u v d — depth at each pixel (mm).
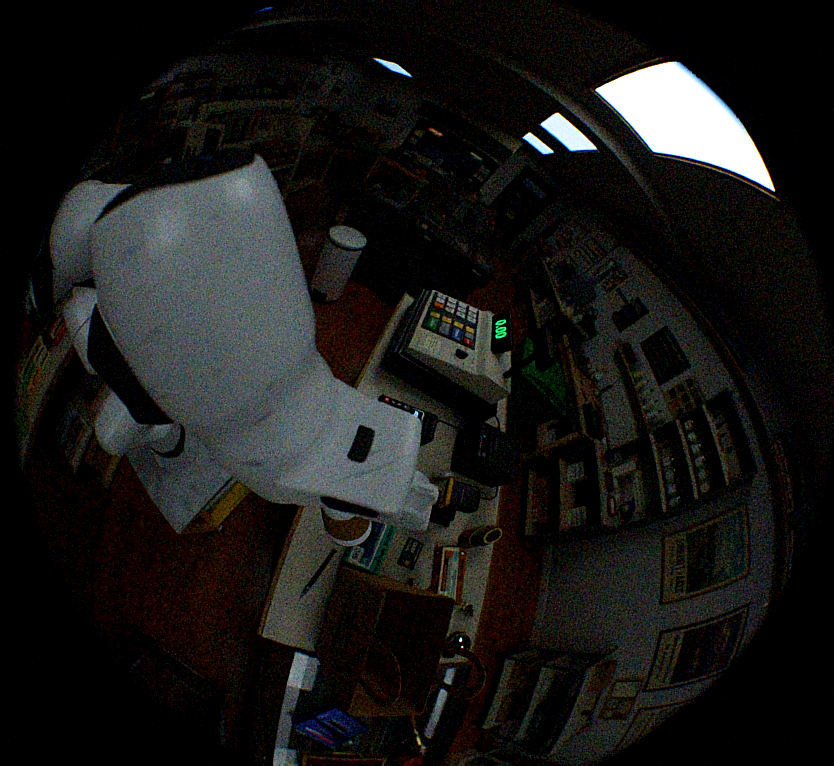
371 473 128
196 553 784
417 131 4436
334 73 2087
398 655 338
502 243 6145
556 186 4755
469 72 1358
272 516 1145
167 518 405
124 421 228
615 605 1103
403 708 196
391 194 1755
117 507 549
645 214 1871
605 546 1533
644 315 2187
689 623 459
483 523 773
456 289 2180
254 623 755
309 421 110
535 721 518
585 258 3659
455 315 940
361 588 364
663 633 584
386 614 462
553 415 1794
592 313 2764
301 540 487
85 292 108
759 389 722
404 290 2290
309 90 2206
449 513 684
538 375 1679
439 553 620
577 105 826
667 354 1756
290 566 441
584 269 3595
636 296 2377
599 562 1486
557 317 2851
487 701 939
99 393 449
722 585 418
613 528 1387
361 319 2157
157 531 685
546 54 403
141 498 697
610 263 2842
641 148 780
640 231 2530
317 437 117
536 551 1981
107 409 198
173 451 421
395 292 2296
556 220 5086
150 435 313
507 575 1709
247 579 884
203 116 542
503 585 1644
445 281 2155
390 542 561
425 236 1822
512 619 1503
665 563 977
